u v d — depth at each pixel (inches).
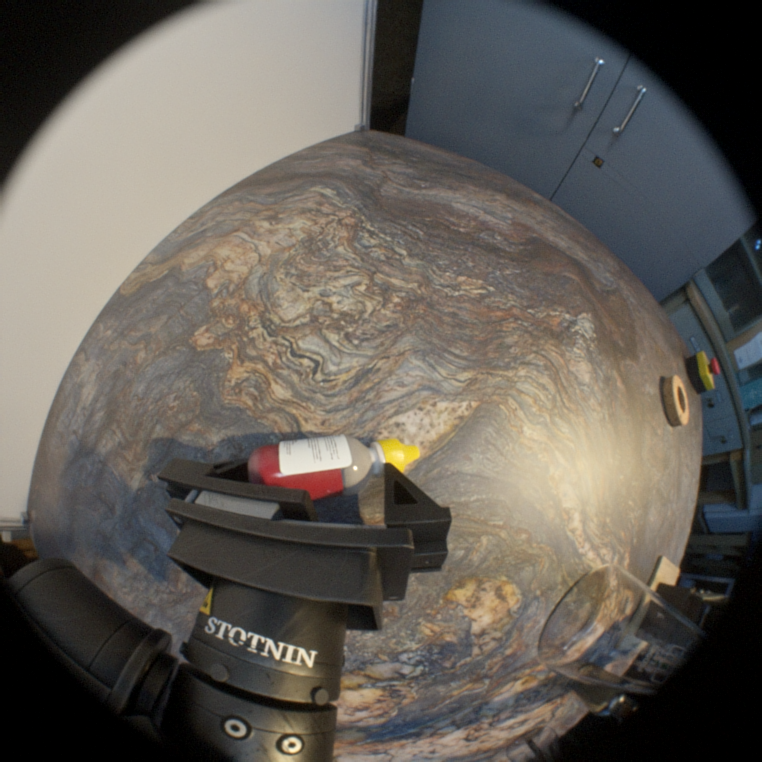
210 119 6.01
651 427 7.23
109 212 5.21
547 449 6.82
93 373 6.72
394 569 2.83
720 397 8.84
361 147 13.07
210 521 2.69
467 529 6.01
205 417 6.63
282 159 12.24
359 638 4.73
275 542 2.66
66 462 5.18
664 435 7.12
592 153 8.56
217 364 7.19
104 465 5.60
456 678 3.98
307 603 2.15
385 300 8.19
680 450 6.83
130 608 3.66
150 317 7.70
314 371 7.28
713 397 10.08
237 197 10.44
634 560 5.05
